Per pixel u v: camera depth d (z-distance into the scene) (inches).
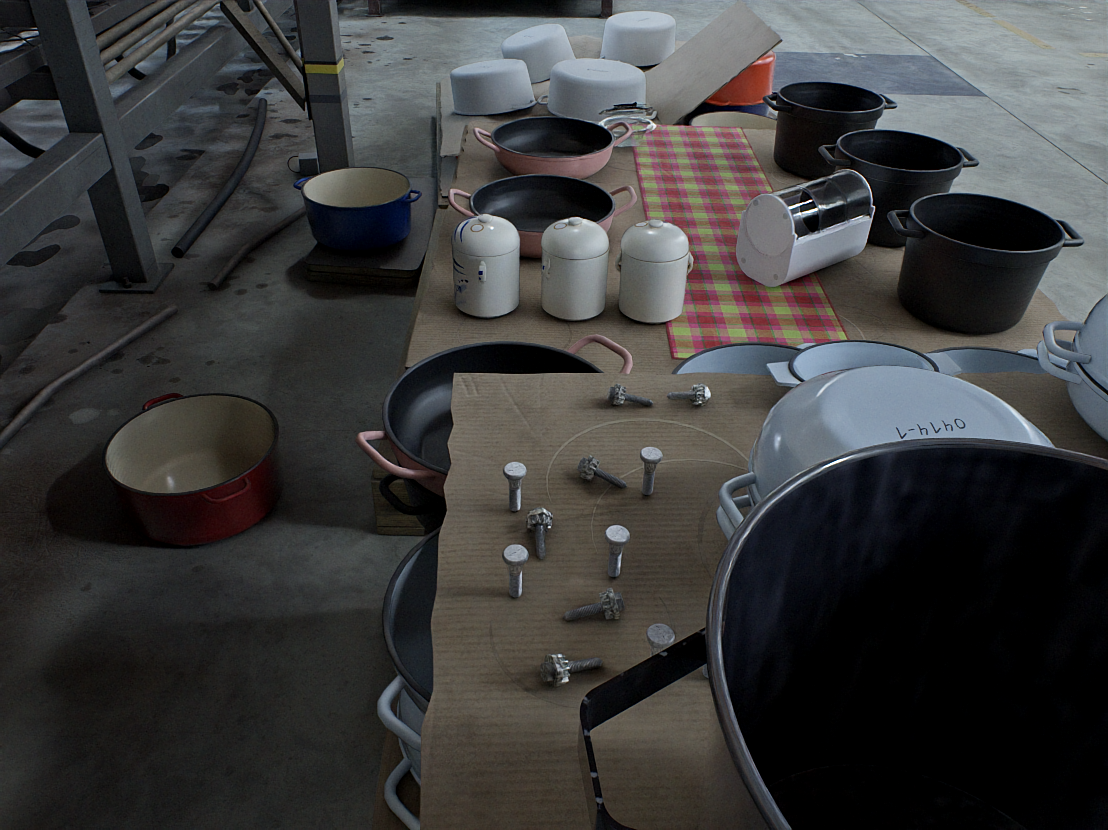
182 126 128.87
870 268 59.39
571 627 26.15
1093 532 17.51
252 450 63.70
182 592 53.36
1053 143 125.95
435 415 39.97
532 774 22.27
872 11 196.40
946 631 19.93
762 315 53.66
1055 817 20.67
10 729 45.52
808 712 21.09
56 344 75.58
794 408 26.51
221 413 62.40
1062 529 17.78
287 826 41.75
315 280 85.99
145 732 45.59
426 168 111.42
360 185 92.79
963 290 50.58
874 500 17.68
